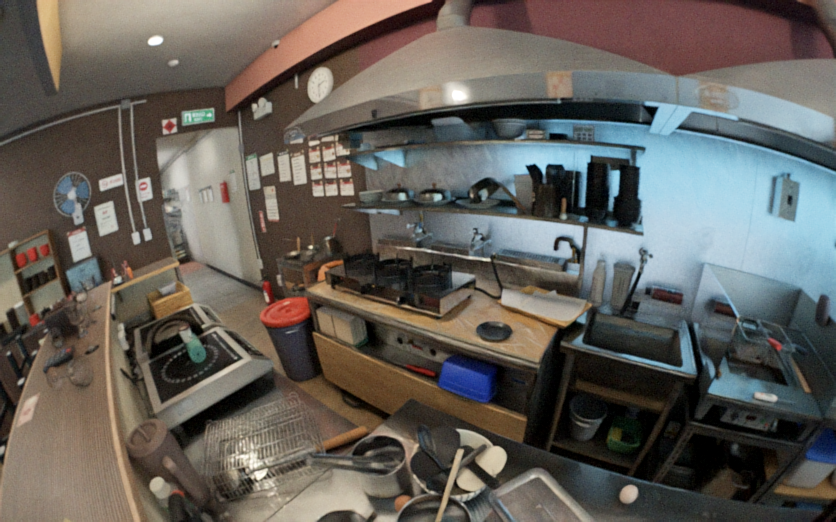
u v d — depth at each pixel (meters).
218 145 3.390
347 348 1.734
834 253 0.648
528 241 1.641
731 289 1.076
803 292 0.797
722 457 0.874
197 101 2.353
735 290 1.064
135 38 0.897
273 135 2.564
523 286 1.690
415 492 0.630
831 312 0.715
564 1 0.976
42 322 1.201
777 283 0.904
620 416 1.428
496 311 1.430
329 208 2.456
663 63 0.888
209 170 3.834
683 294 1.186
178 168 5.011
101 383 0.454
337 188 2.315
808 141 0.339
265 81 2.114
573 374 1.263
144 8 0.680
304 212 2.680
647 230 1.257
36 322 1.171
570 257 1.539
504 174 1.566
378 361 1.615
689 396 0.976
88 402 0.387
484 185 1.407
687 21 0.711
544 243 1.593
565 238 1.478
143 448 0.414
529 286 1.612
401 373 1.519
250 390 0.966
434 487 0.569
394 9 1.284
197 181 4.344
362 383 1.782
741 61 0.650
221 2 1.013
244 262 3.977
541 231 1.577
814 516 0.247
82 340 0.627
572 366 1.253
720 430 0.786
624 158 1.178
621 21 0.892
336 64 1.847
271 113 2.470
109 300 0.977
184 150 4.410
